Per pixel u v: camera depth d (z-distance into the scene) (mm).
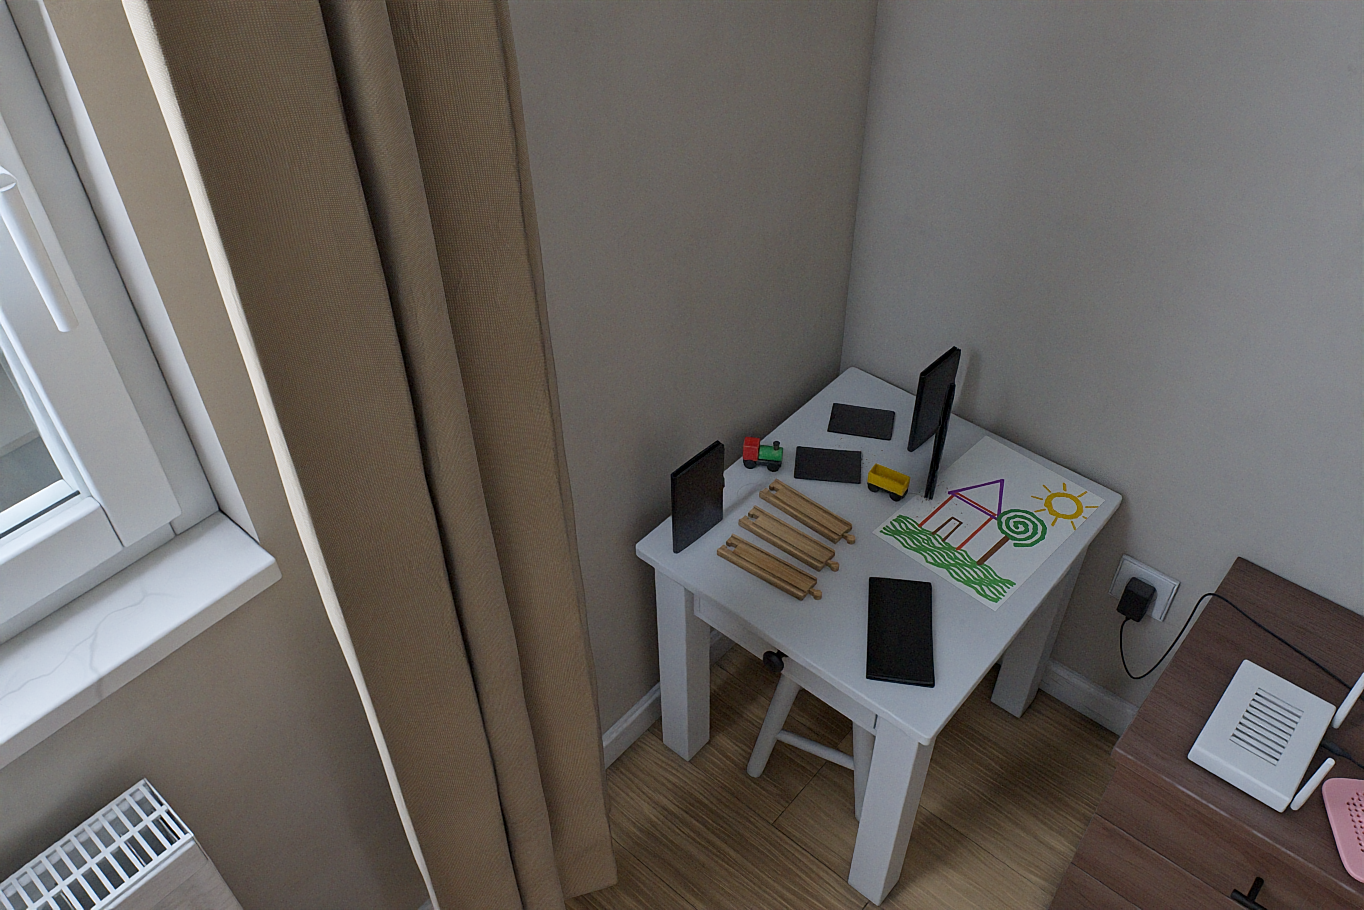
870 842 1593
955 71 1458
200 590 1016
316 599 1156
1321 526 1443
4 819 969
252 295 745
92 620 991
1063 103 1379
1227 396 1438
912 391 1824
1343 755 1289
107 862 1030
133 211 816
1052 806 1807
